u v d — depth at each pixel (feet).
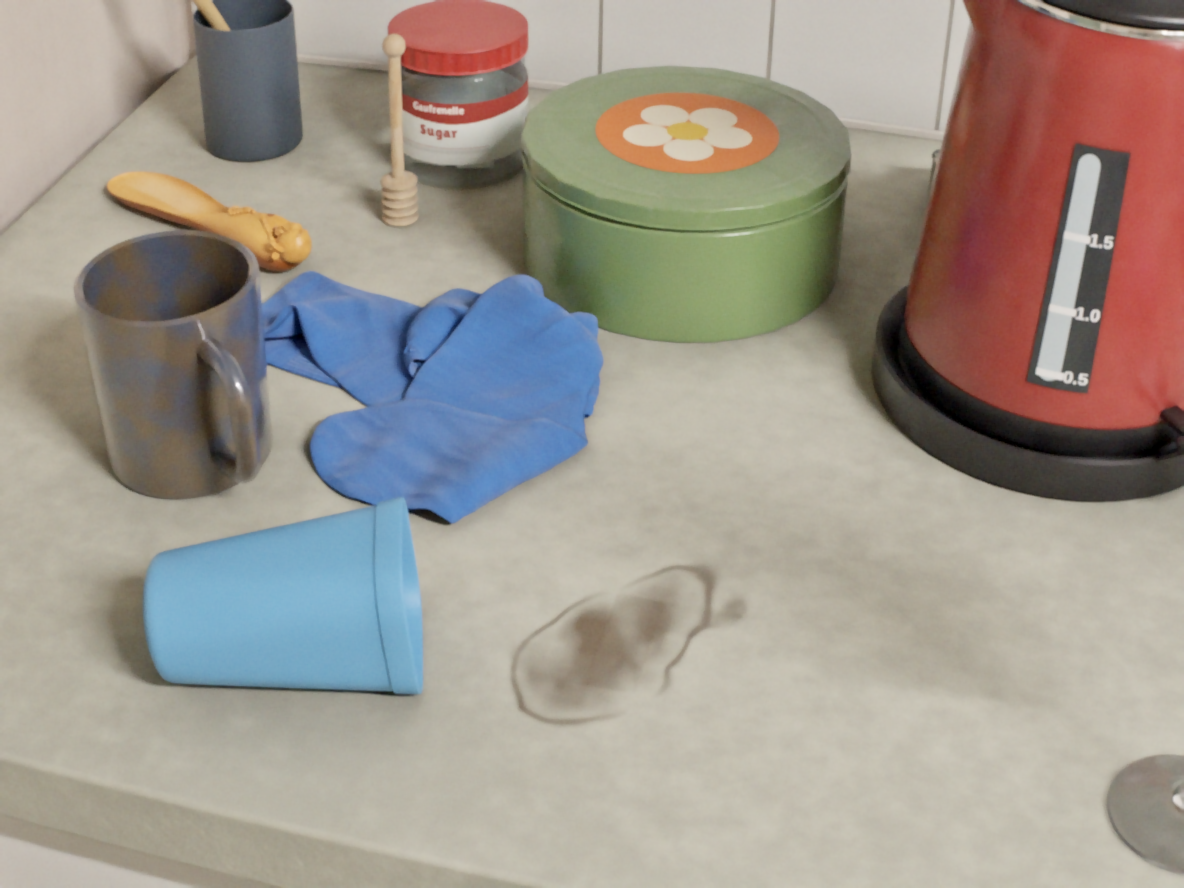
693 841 1.907
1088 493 2.408
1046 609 2.234
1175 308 2.302
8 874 2.278
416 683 2.034
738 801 1.957
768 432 2.554
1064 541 2.351
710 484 2.448
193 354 2.253
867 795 1.965
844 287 2.902
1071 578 2.286
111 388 2.297
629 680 2.119
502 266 2.940
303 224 3.055
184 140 3.336
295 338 2.732
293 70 3.211
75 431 2.530
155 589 2.005
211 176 3.208
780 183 2.681
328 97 3.501
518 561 2.303
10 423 2.544
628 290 2.711
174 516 2.368
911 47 3.289
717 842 1.906
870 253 2.999
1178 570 2.301
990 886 1.852
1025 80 2.212
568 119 2.859
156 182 3.151
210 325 2.244
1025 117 2.230
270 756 2.001
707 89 2.969
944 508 2.409
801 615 2.222
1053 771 1.995
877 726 2.057
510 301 2.659
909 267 2.962
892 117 3.386
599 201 2.641
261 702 2.075
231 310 2.261
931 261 2.474
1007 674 2.132
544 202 2.746
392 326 2.747
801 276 2.753
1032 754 2.018
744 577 2.283
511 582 2.268
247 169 3.232
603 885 1.853
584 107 2.899
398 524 2.030
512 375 2.618
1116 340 2.313
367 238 3.015
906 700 2.094
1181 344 2.339
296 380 2.648
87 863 2.204
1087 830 1.918
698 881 1.859
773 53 3.372
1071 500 2.428
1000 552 2.330
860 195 3.178
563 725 2.054
